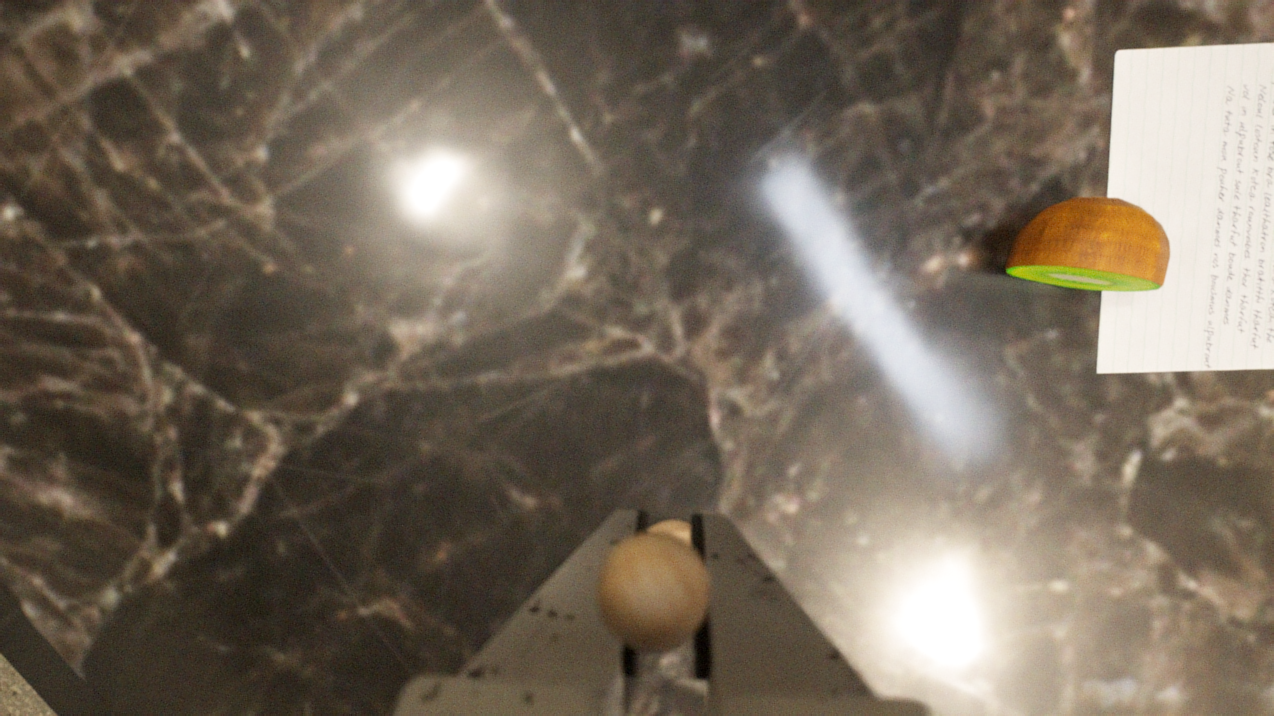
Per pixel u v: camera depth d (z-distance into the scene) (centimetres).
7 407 29.8
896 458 29.0
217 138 27.9
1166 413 28.4
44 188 28.4
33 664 31.8
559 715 6.3
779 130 27.3
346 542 30.2
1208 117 26.7
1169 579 29.4
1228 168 27.0
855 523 29.5
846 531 29.5
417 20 27.1
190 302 28.9
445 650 30.8
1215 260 27.5
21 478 30.2
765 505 29.5
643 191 27.8
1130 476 28.9
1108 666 30.1
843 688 6.9
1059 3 26.4
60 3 27.4
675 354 28.7
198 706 31.5
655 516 29.7
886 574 29.8
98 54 27.6
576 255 28.2
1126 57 26.5
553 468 29.5
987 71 26.8
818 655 7.4
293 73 27.5
